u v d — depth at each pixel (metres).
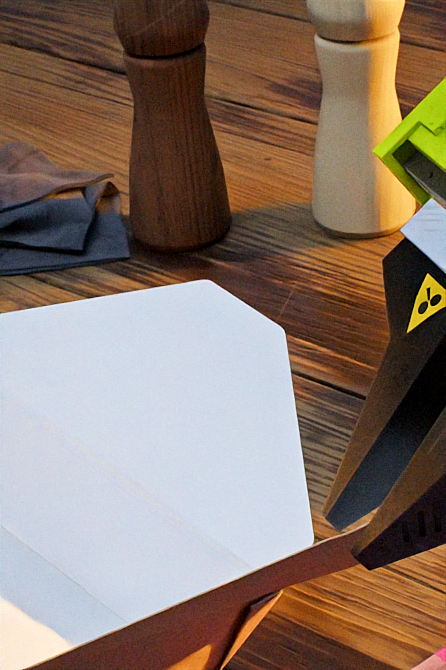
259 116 1.029
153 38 0.838
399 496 0.404
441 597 0.644
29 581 0.566
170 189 0.875
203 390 0.587
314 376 0.782
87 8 1.207
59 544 0.585
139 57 0.851
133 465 0.579
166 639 0.492
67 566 0.583
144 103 0.863
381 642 0.626
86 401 0.591
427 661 0.609
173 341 0.596
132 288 0.863
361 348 0.798
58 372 0.597
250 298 0.845
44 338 0.604
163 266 0.880
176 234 0.885
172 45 0.841
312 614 0.642
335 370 0.784
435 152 0.470
